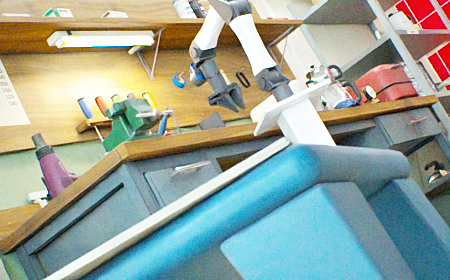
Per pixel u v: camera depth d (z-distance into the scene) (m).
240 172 0.542
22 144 3.239
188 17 4.220
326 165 0.540
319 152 0.540
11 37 3.319
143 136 2.736
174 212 0.549
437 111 4.949
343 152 0.591
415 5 6.567
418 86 5.540
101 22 3.586
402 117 4.199
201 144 2.933
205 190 0.549
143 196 2.658
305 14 5.332
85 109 3.516
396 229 0.725
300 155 0.529
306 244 0.526
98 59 3.808
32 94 3.412
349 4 5.511
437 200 4.748
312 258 0.524
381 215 0.729
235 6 3.111
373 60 5.342
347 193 0.559
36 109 3.385
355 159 0.606
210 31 3.238
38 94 3.436
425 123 4.350
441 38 5.716
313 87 2.969
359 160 0.615
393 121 4.107
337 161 0.565
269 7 5.189
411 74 5.409
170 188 2.738
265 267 0.535
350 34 5.839
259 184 0.535
